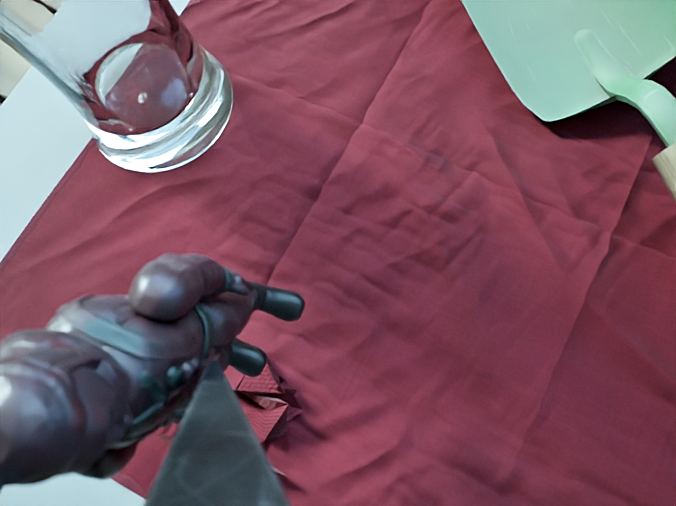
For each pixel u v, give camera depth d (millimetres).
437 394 190
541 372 188
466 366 192
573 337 191
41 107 254
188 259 96
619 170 209
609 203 205
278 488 55
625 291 194
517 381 188
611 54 216
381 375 194
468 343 194
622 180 207
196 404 75
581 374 186
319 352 199
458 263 204
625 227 201
